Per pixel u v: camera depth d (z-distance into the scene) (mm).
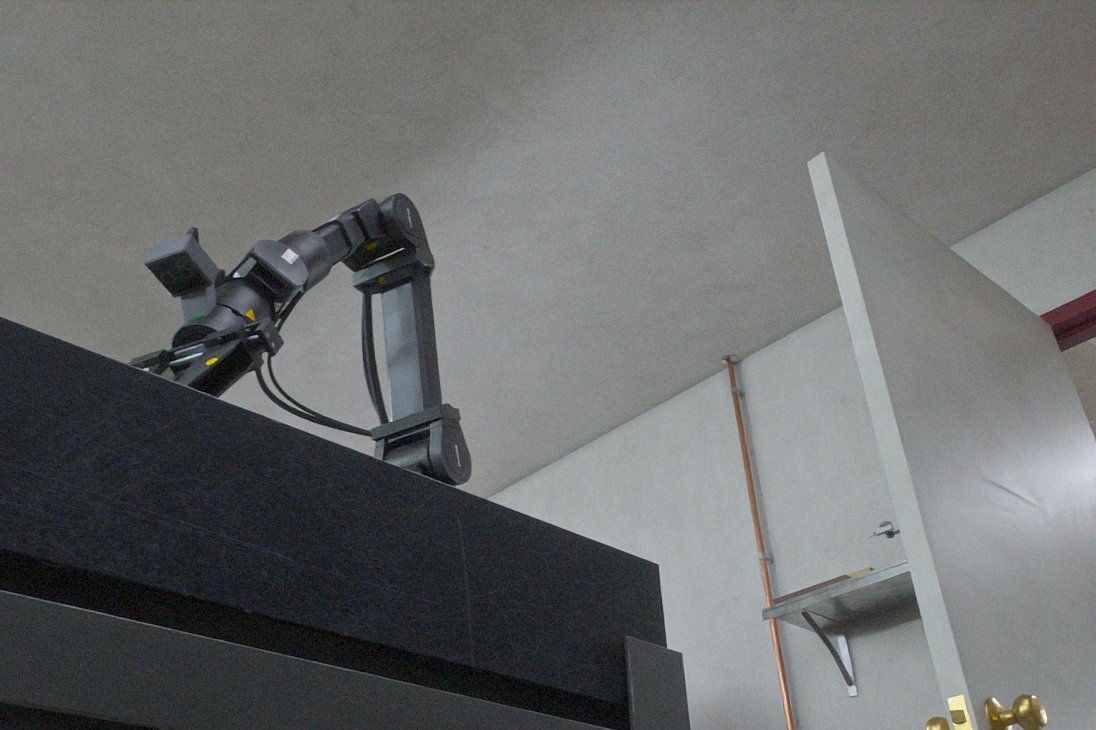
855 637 2791
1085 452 2378
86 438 647
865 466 2968
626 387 3623
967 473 1859
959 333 2173
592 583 919
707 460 3446
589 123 2587
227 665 641
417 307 1165
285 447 751
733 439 3393
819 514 3027
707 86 2497
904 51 2425
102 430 656
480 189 2774
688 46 2396
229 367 827
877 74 2480
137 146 2611
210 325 841
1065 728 1651
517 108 2540
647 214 2875
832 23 2353
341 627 715
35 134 2568
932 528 1660
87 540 618
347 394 3613
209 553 670
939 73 2483
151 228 2869
